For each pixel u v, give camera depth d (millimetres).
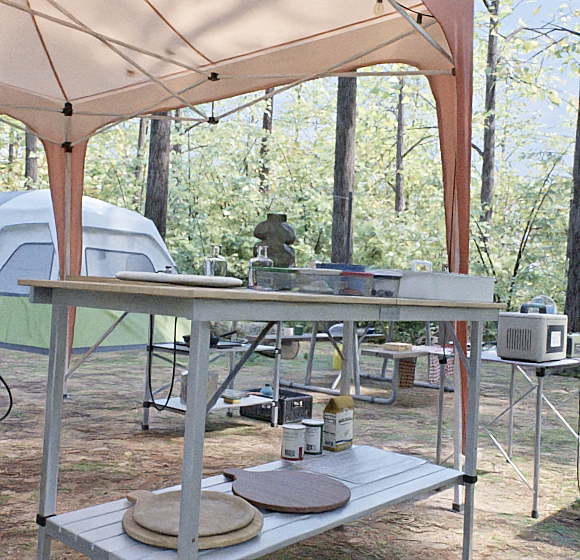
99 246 8558
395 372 5067
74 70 4177
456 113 2560
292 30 3180
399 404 5179
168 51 3651
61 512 2432
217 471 3048
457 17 2556
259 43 3356
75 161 4671
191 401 1200
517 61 19167
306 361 7960
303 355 8657
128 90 4254
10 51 4011
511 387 3534
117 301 1375
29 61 4144
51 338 1536
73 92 4484
